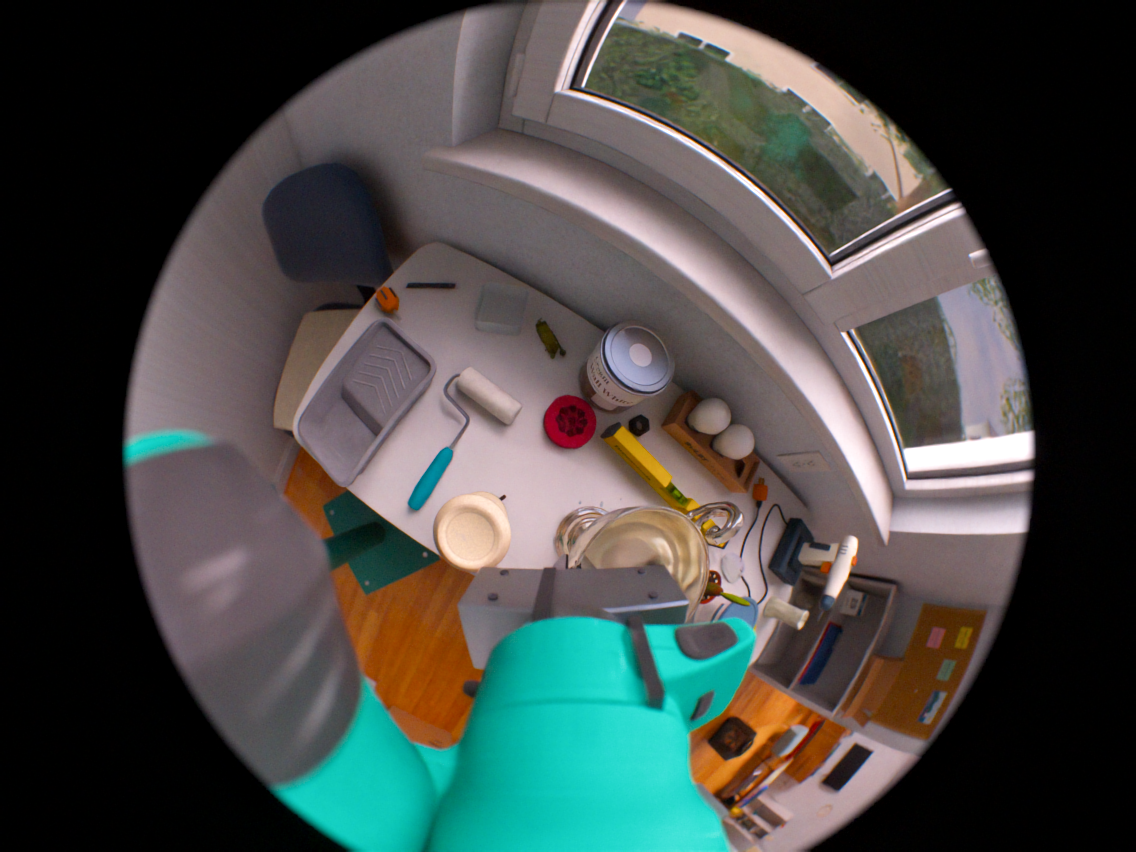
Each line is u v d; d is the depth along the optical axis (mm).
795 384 291
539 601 134
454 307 403
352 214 271
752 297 282
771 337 283
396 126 143
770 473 545
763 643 525
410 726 797
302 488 880
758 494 507
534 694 65
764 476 539
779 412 407
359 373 333
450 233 395
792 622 436
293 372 519
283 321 503
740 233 257
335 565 580
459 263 408
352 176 196
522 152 221
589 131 190
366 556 941
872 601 712
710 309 278
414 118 135
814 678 710
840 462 337
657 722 57
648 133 169
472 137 204
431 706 927
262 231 205
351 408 346
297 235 264
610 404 405
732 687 90
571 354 447
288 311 502
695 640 98
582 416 420
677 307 351
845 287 200
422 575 1014
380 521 975
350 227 300
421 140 181
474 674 1016
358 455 347
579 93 141
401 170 244
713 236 279
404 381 347
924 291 103
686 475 484
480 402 381
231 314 261
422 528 370
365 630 901
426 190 291
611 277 362
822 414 305
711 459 454
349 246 345
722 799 1174
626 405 399
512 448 413
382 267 416
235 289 231
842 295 212
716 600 447
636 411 468
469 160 202
